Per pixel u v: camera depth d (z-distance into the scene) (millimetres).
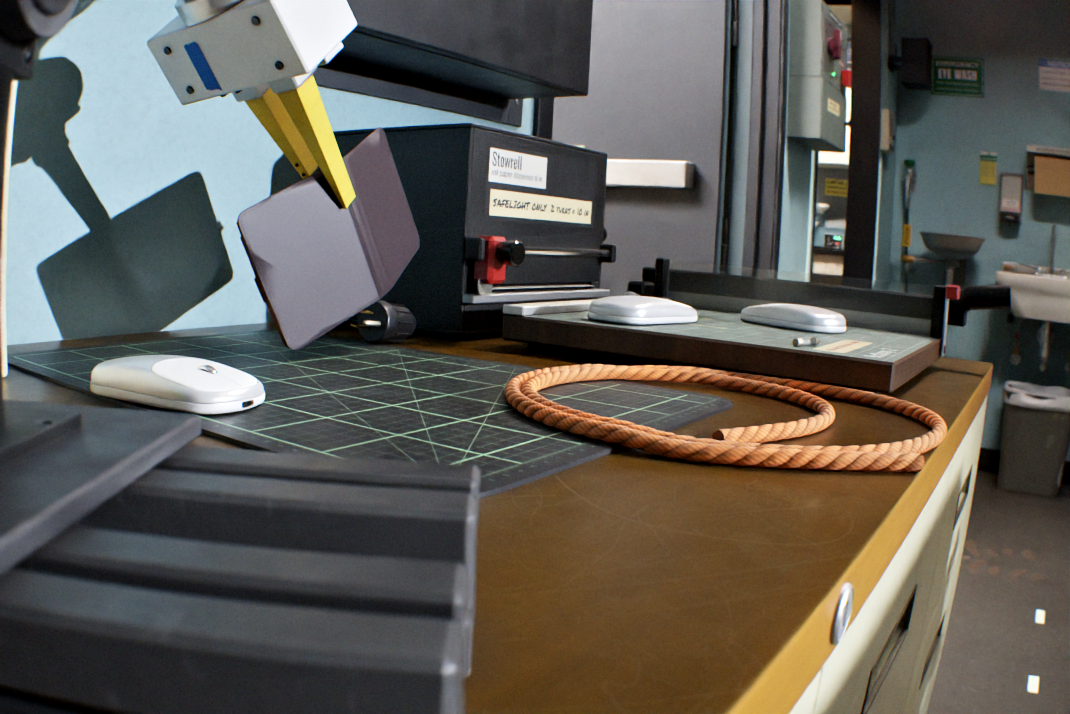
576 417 431
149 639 112
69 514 147
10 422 181
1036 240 3275
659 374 618
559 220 902
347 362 621
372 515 180
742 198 2226
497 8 920
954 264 3299
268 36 488
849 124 2350
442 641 121
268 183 856
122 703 114
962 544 900
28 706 121
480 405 494
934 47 3418
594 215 962
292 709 114
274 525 179
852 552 283
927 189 3525
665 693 187
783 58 2123
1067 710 1451
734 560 274
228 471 202
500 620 222
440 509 182
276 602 137
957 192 3451
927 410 519
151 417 217
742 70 2184
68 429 191
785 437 455
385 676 114
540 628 219
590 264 967
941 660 1731
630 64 2299
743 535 299
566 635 215
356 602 137
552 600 237
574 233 931
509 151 813
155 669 113
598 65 2352
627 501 335
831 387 598
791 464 391
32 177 629
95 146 678
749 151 2185
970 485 848
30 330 649
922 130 3504
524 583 248
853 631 314
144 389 427
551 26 1013
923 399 618
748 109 2188
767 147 2173
